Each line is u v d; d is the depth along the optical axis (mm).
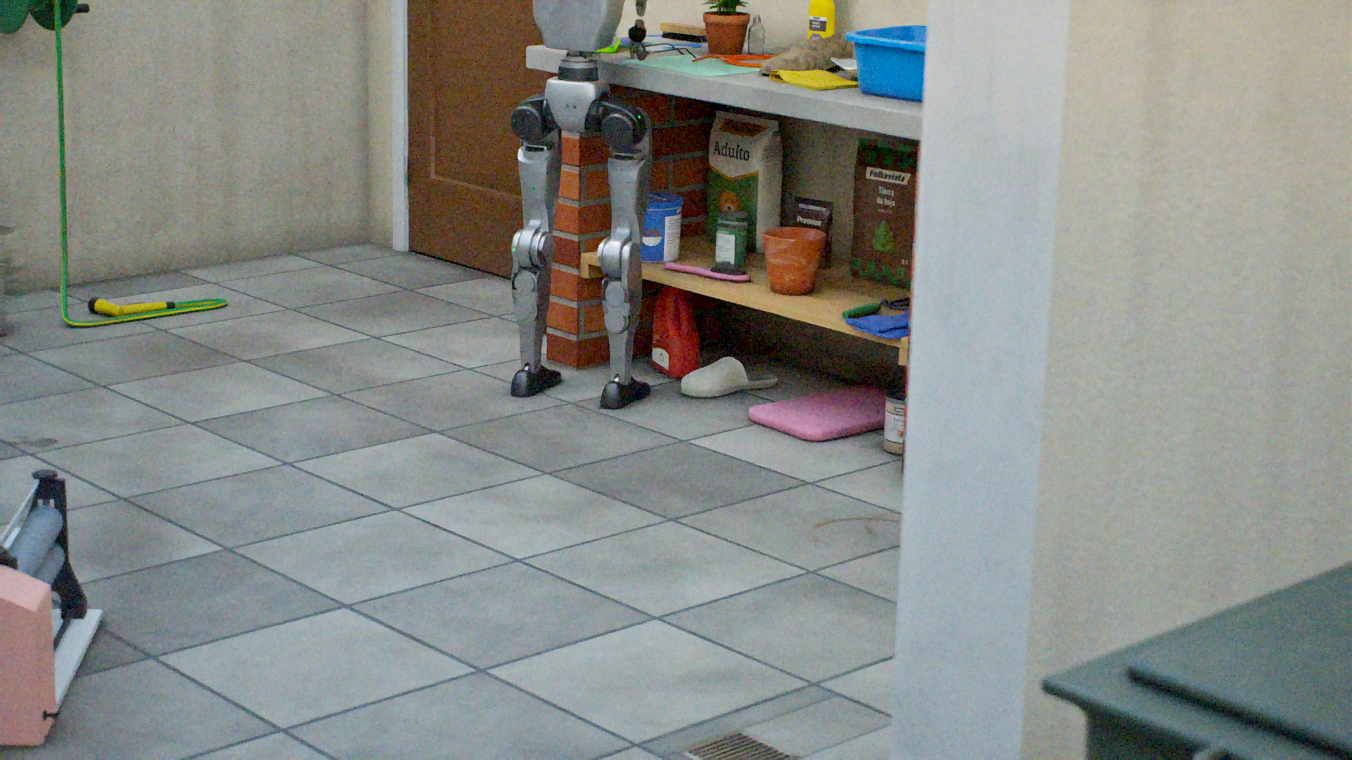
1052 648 2703
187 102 6912
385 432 5423
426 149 7157
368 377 5882
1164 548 2563
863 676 4077
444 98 7057
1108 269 2559
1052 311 2626
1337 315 2358
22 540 3980
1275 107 2373
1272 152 2384
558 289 5989
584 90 5502
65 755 3687
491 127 6912
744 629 4279
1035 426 2670
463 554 4632
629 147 5547
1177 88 2456
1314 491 2410
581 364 5996
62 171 6315
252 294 6710
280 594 4395
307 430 5425
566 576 4525
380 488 5024
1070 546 2660
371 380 5856
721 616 4340
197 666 4050
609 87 5574
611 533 4778
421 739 3778
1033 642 2723
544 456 5273
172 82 6865
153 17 6780
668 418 5591
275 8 7046
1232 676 1885
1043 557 2692
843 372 5994
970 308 2714
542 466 5201
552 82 5531
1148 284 2523
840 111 5099
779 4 5957
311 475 5101
